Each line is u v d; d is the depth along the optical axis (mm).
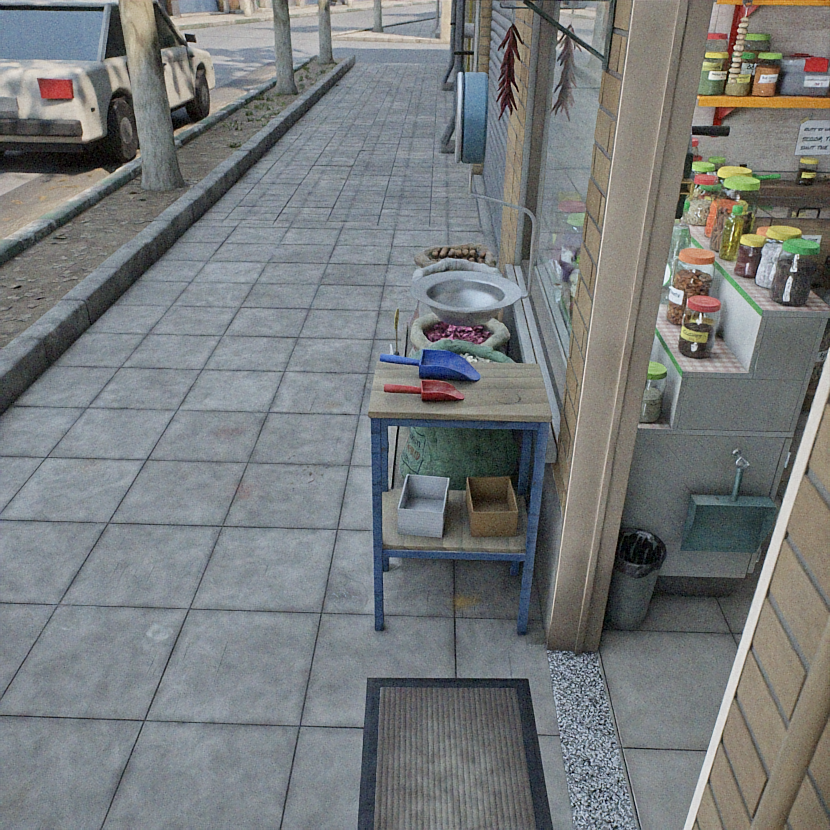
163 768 1852
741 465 2142
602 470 1881
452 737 1928
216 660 2146
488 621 2285
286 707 2011
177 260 5123
